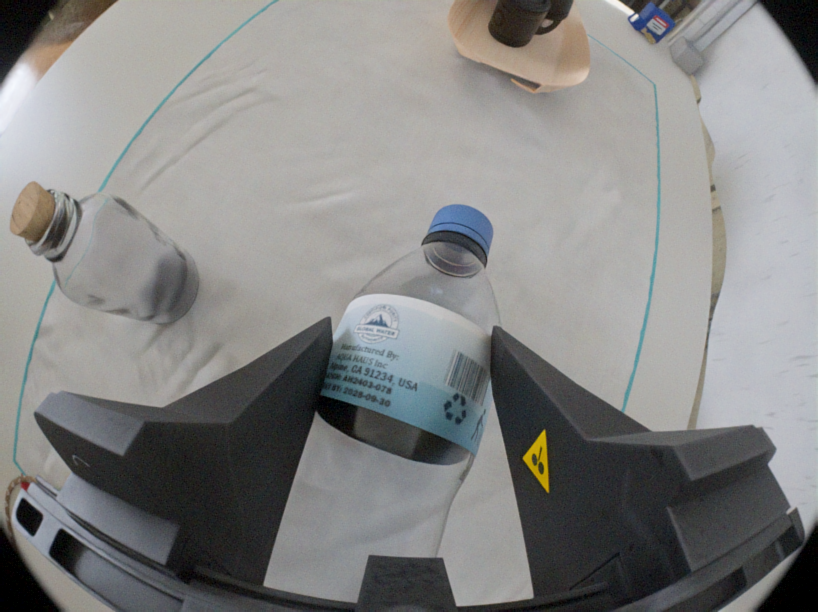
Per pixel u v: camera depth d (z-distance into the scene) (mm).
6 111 396
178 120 157
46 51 450
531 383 76
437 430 88
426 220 171
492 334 106
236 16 178
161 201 149
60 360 122
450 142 182
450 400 93
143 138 151
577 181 194
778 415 115
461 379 97
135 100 154
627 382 178
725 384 171
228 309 148
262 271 153
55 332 124
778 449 106
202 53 168
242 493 56
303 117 170
